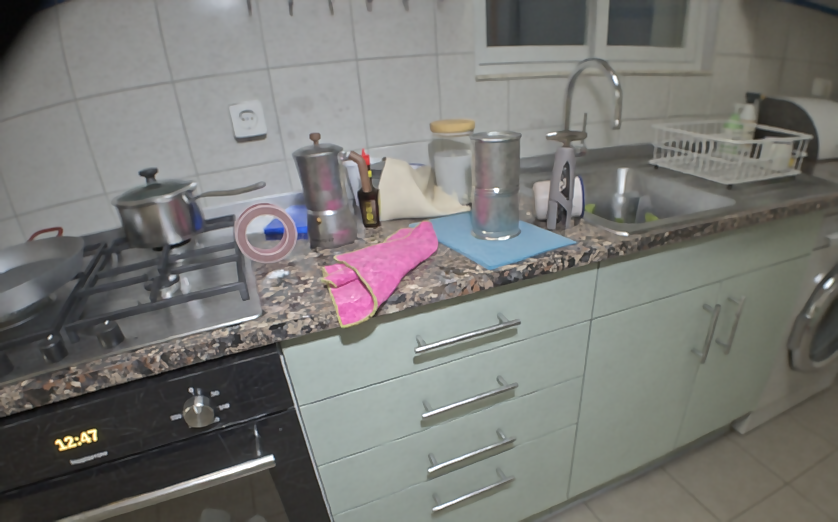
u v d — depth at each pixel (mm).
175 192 798
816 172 1319
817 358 1541
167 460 664
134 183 965
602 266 904
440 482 1013
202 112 958
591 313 963
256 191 1088
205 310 681
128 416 607
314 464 865
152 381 609
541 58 1302
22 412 559
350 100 1077
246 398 672
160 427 635
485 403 952
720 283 1099
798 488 1424
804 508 1358
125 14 804
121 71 852
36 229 914
